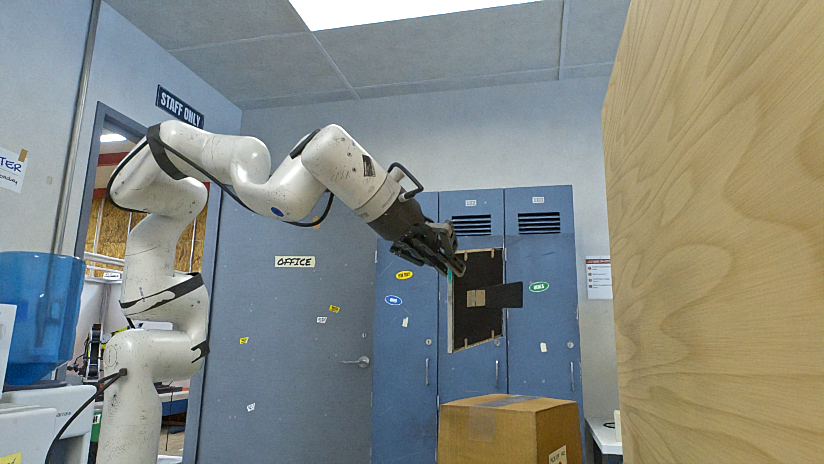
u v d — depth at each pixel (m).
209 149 0.872
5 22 1.940
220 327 3.065
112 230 7.737
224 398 2.967
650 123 0.719
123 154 6.091
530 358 2.288
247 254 3.122
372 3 2.347
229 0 2.368
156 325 4.265
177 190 0.946
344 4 2.358
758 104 0.376
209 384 3.007
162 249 0.964
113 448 0.869
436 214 2.527
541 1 2.314
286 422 2.850
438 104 3.171
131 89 2.542
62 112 2.163
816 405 0.310
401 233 0.749
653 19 0.682
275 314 2.998
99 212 7.811
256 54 2.813
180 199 0.953
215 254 3.225
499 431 0.854
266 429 2.869
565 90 2.998
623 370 1.023
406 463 2.321
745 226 0.406
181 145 0.851
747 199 0.401
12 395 1.536
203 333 1.013
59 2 2.167
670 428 0.664
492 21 2.485
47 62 2.104
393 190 0.735
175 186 0.944
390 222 0.740
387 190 0.728
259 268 3.084
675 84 0.589
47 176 2.087
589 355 2.677
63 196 2.131
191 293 1.000
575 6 2.363
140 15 2.492
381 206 0.728
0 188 1.902
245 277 3.094
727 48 0.431
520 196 2.447
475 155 3.047
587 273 2.759
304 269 3.013
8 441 1.286
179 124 0.861
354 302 2.899
